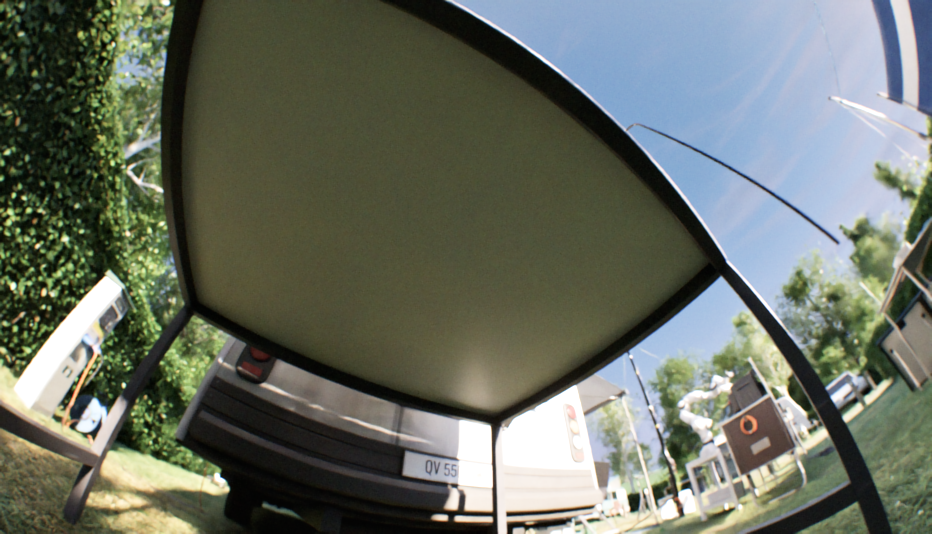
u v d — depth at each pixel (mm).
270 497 1339
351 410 1070
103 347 1191
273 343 812
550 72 327
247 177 462
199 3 232
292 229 541
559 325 708
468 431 1309
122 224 1161
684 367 16091
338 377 871
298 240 559
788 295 16817
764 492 1160
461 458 1167
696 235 477
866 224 13404
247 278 637
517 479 1209
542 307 665
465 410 1048
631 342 703
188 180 454
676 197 430
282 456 727
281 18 290
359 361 846
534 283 618
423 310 680
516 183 475
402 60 351
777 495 821
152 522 423
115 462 778
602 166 445
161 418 2321
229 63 321
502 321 699
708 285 565
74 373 683
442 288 633
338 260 591
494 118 407
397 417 1167
